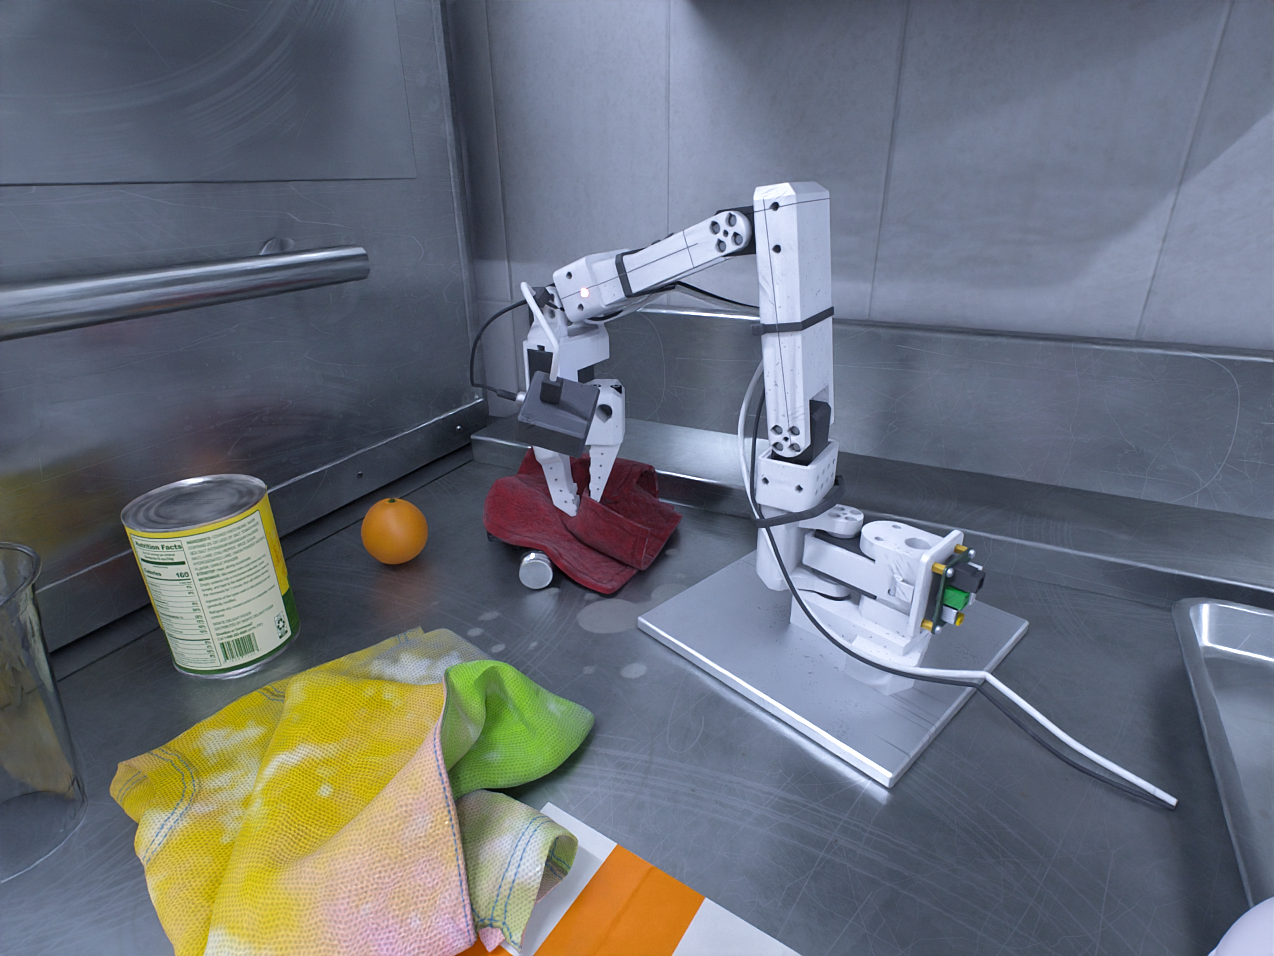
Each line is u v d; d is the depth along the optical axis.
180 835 0.294
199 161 0.451
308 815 0.287
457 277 0.689
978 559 0.502
